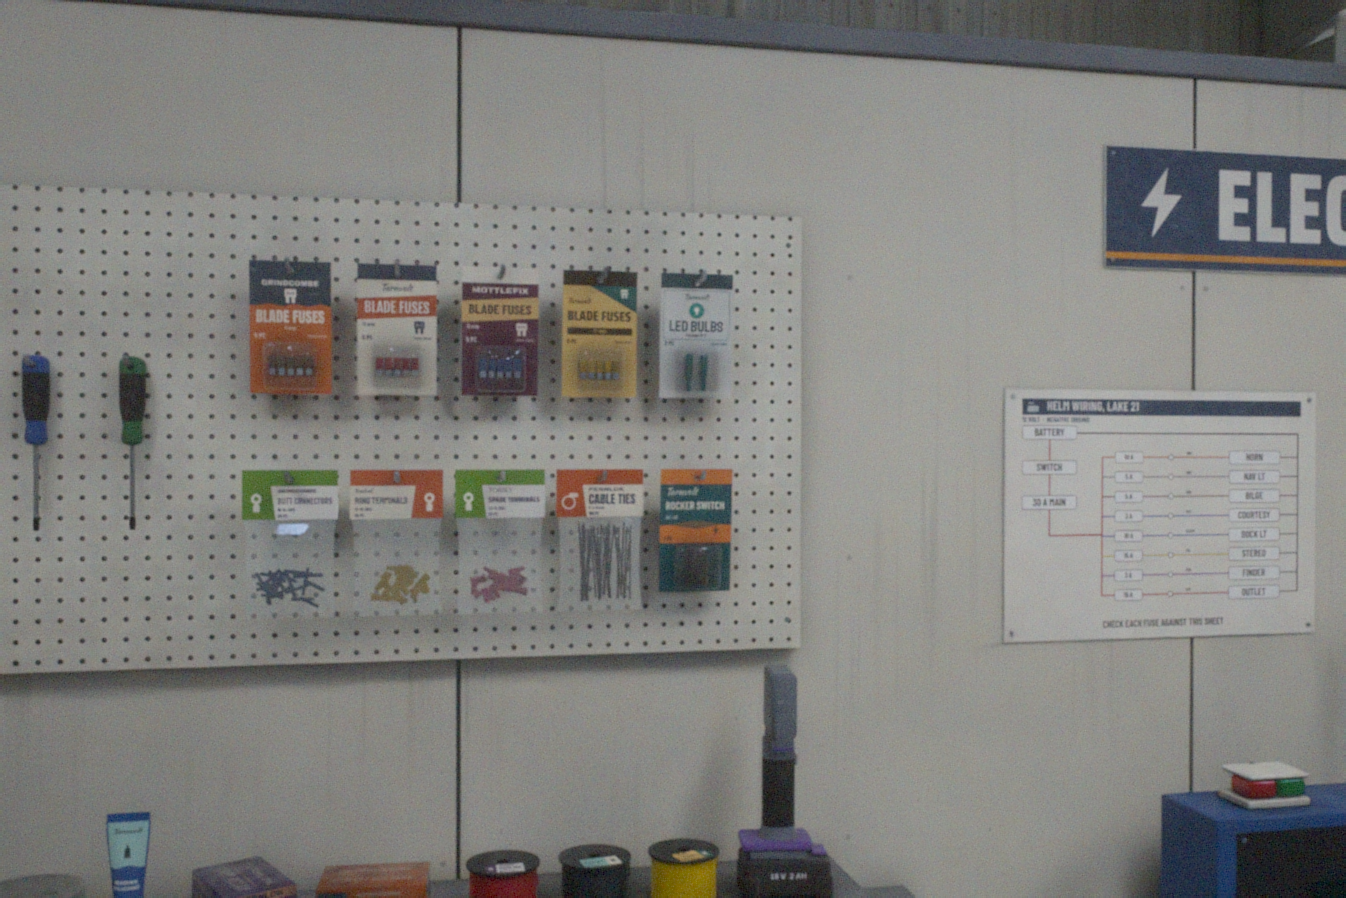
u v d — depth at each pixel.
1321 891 1.703
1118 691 1.863
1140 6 5.484
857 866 1.780
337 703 1.630
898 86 1.784
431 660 1.655
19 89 1.546
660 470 1.690
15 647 1.526
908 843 1.796
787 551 1.728
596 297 1.626
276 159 1.609
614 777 1.707
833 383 1.767
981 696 1.818
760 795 1.750
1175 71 1.866
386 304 1.573
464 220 1.634
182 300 1.563
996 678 1.822
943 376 1.802
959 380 1.807
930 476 1.799
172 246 1.560
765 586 1.722
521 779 1.680
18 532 1.526
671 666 1.722
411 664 1.649
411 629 1.624
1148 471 1.867
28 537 1.528
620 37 1.699
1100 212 1.851
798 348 1.729
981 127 1.811
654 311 1.687
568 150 1.687
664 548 1.653
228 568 1.576
